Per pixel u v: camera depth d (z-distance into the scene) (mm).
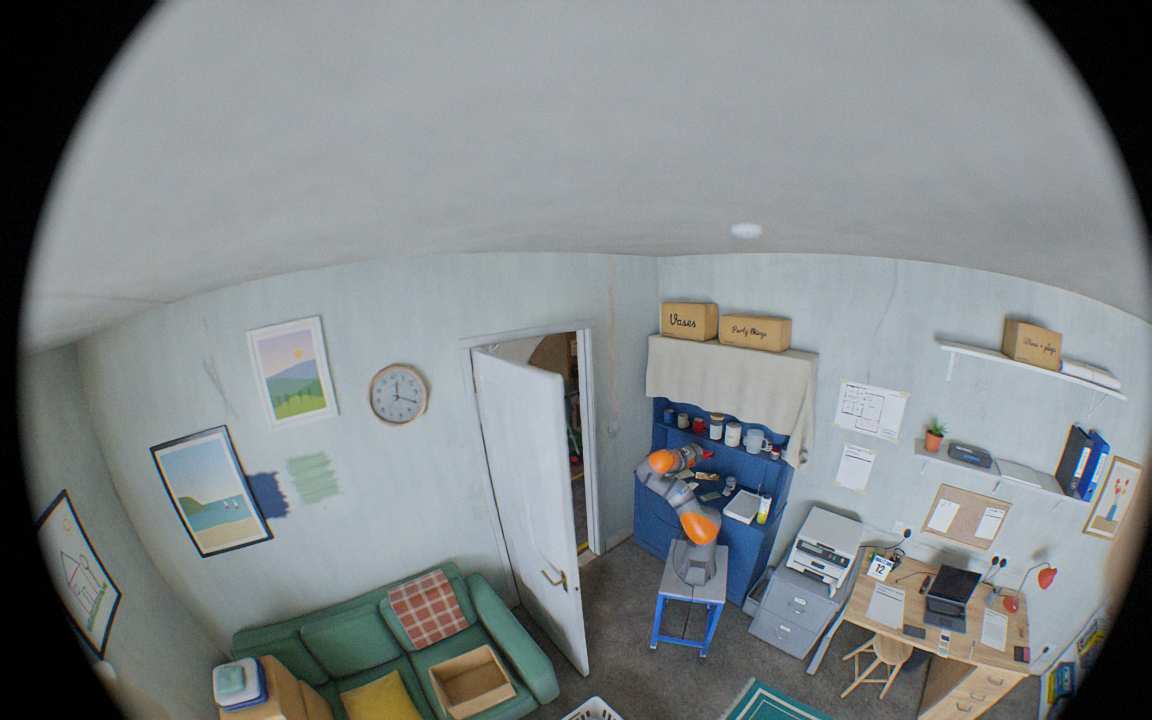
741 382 1905
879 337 1418
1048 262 317
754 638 1736
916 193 373
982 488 961
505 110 286
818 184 482
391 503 1501
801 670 1386
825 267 1577
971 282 924
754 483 2206
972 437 1024
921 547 1270
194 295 706
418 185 481
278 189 306
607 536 2765
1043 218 169
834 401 1699
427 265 1433
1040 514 589
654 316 2600
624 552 2762
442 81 208
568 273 1987
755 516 1935
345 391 1281
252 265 673
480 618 1651
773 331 1714
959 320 1025
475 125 310
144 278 287
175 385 687
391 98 212
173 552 618
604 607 2185
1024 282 655
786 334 1742
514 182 553
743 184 560
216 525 829
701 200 717
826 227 858
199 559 736
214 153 146
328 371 1199
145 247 193
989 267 740
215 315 801
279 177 274
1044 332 529
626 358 2474
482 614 1567
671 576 1673
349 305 1228
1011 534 751
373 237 810
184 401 727
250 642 766
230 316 855
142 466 536
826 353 1690
